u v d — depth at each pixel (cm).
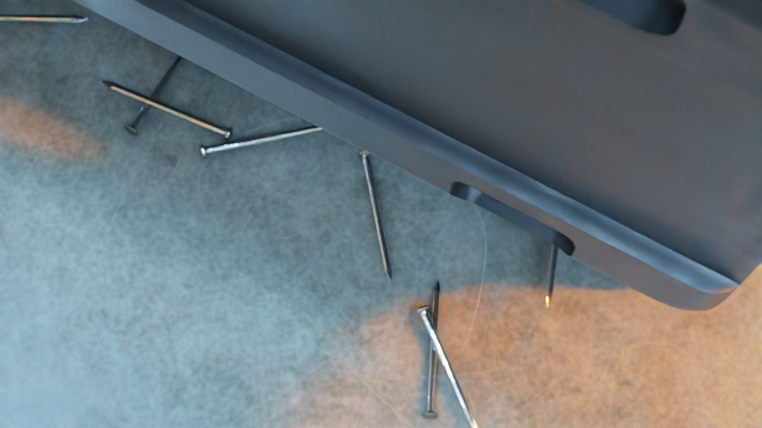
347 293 87.5
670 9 44.1
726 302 88.7
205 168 89.6
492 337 87.1
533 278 88.5
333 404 85.3
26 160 89.1
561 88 53.5
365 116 64.2
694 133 51.3
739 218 56.0
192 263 87.6
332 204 89.3
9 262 87.0
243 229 88.4
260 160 89.9
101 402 84.6
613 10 44.3
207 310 86.7
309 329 86.7
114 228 88.0
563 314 87.8
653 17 44.2
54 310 86.2
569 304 88.1
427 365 86.4
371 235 88.8
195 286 87.1
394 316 87.2
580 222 63.1
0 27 91.8
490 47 53.3
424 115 63.1
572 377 86.6
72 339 85.7
